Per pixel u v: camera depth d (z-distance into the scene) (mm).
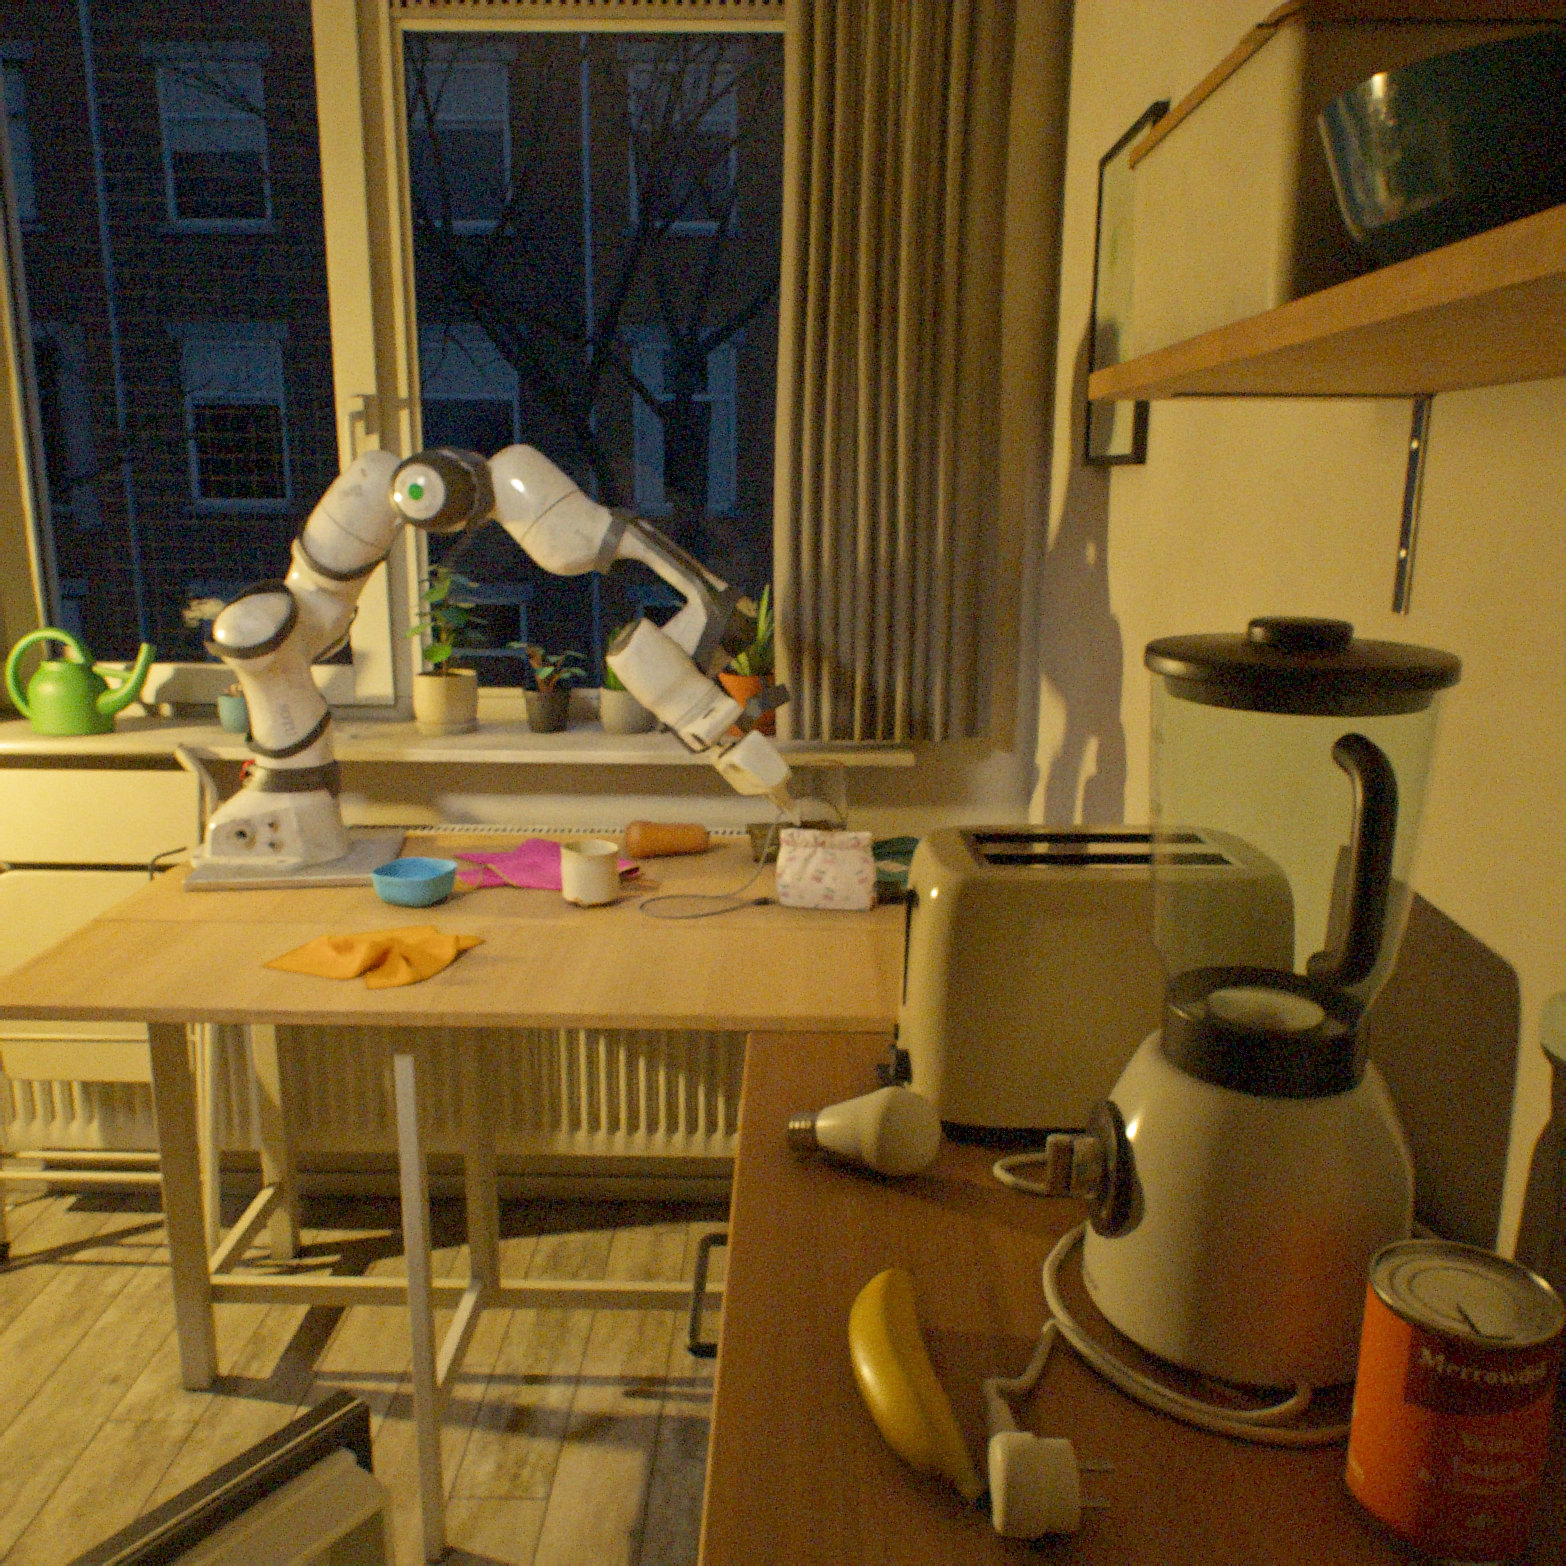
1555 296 409
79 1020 1494
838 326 2099
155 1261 2318
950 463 2147
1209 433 1339
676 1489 1805
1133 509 1640
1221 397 870
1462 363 640
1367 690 606
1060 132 2118
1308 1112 666
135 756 2234
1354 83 620
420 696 2339
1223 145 715
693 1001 1515
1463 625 823
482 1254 1899
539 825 2379
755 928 1763
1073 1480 578
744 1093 1016
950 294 2091
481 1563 1680
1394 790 576
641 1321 2164
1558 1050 652
